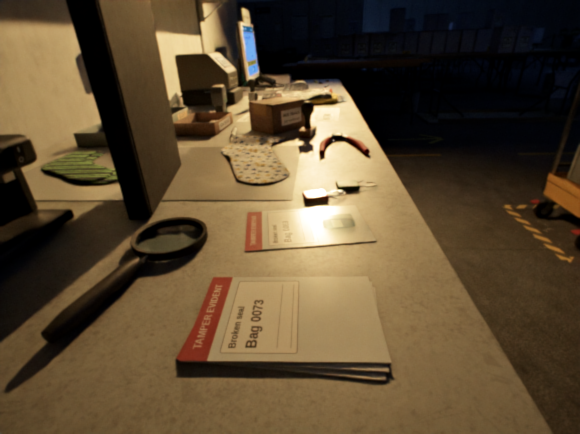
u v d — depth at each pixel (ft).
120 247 1.192
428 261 1.050
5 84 2.277
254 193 1.577
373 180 1.681
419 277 0.981
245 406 0.648
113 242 1.225
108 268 1.079
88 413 0.648
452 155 10.383
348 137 2.326
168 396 0.673
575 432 3.050
